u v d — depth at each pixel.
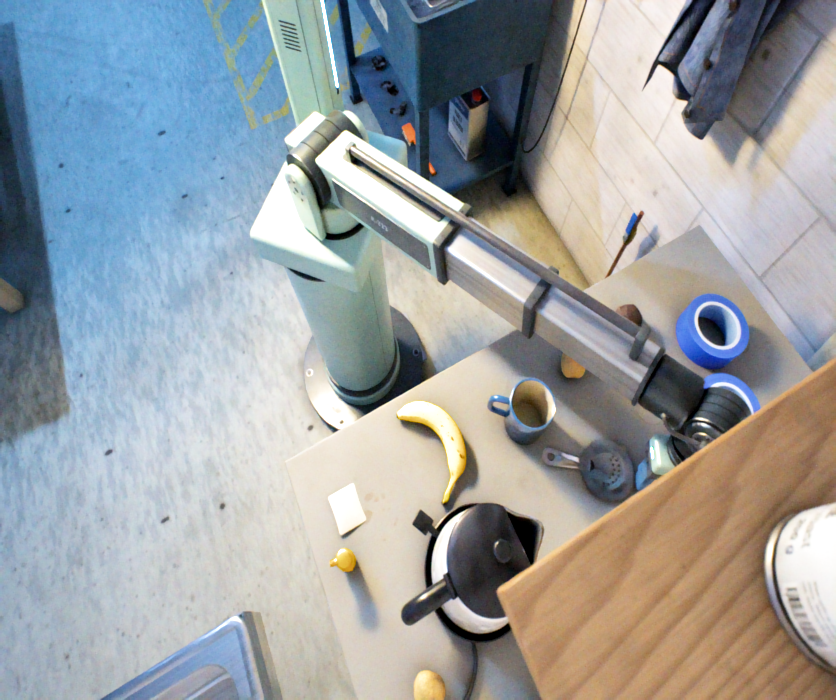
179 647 1.564
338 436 0.893
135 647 1.565
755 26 0.947
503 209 2.198
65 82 2.527
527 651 0.305
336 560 0.762
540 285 0.743
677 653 0.304
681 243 1.043
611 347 0.691
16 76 2.547
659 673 0.300
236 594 1.620
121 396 1.883
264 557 1.662
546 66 1.794
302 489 0.858
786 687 0.296
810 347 1.200
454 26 1.417
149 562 1.659
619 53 1.443
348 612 0.785
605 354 0.688
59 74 2.550
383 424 0.900
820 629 0.279
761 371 0.932
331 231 1.077
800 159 1.065
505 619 0.613
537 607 0.314
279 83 2.510
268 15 0.943
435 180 2.027
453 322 1.988
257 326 1.990
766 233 1.203
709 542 0.328
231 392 1.885
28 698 1.516
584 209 1.887
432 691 0.703
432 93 1.561
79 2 2.766
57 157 2.337
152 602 1.613
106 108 2.455
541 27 1.583
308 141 0.948
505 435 0.890
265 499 1.733
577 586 0.318
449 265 0.829
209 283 2.068
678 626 0.309
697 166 1.325
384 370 1.702
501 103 2.198
